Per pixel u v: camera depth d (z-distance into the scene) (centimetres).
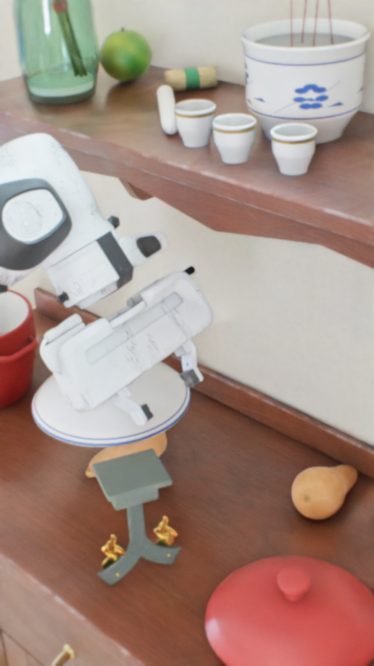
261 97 102.9
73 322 102.7
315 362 136.5
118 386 102.7
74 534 127.5
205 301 110.6
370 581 117.8
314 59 98.4
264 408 145.2
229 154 100.2
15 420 150.8
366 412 133.2
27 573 121.8
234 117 101.8
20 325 149.5
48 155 101.1
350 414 135.5
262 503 131.1
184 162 101.8
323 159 100.7
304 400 141.2
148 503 132.2
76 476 138.1
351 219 87.8
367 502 130.3
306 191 93.4
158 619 114.1
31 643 132.8
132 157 106.3
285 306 136.4
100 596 117.7
